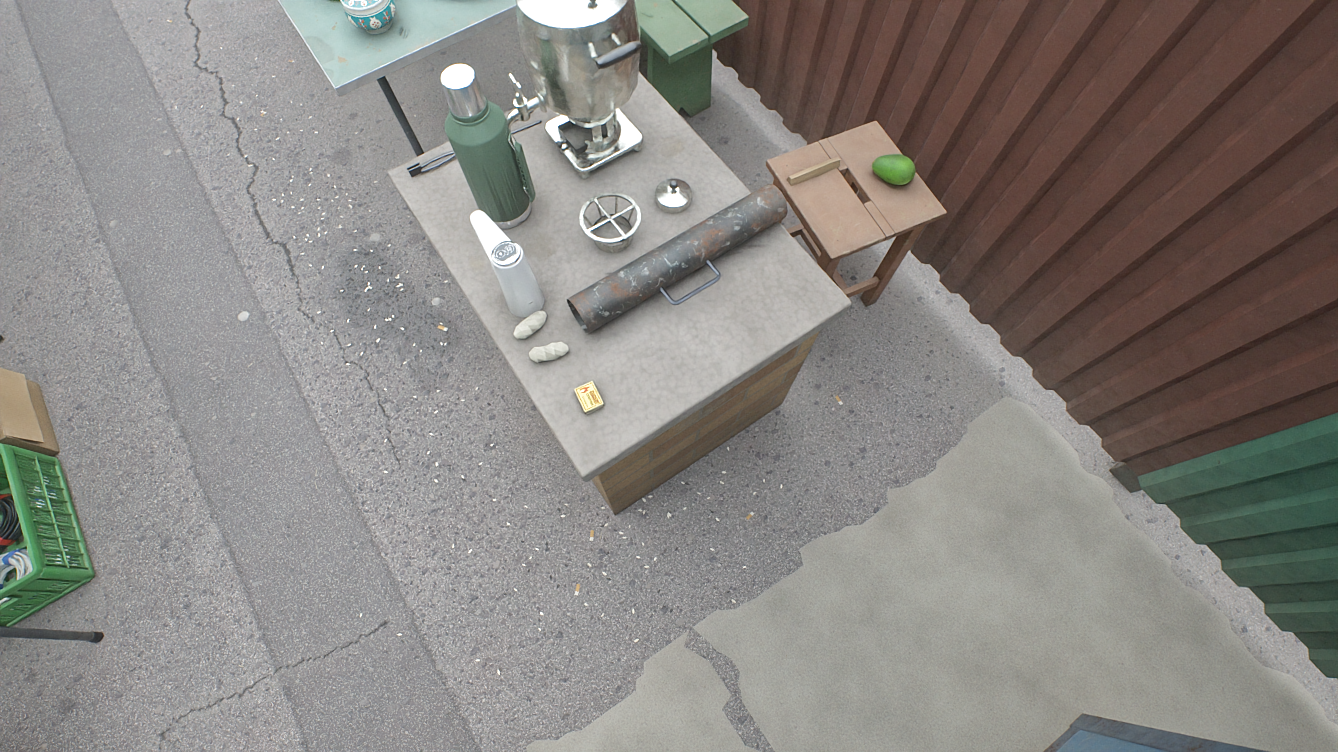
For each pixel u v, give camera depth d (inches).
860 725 56.34
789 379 59.89
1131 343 54.39
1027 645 58.61
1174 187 44.32
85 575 60.93
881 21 58.54
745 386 51.75
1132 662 57.90
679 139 53.16
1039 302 60.64
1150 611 59.56
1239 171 40.04
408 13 50.68
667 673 58.27
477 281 48.14
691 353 45.55
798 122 77.37
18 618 60.05
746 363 45.18
